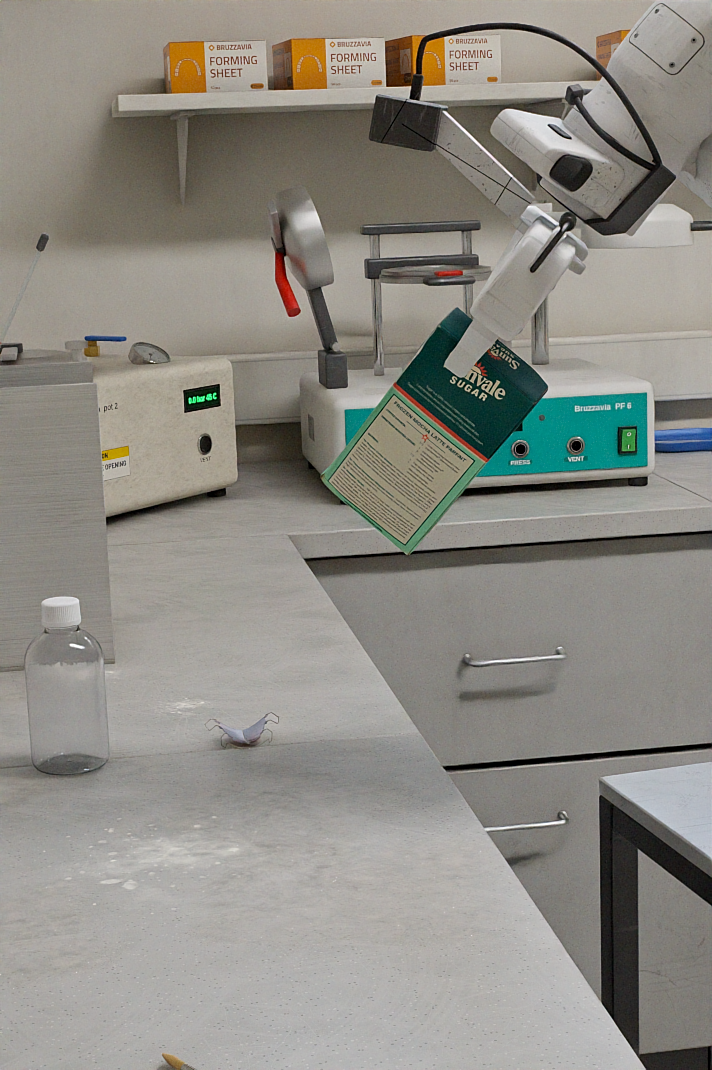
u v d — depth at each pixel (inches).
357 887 46.81
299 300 115.41
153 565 86.61
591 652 97.74
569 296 118.15
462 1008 39.86
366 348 115.67
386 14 112.98
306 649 70.33
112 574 84.97
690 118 48.83
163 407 98.77
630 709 98.71
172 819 52.26
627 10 115.32
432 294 116.69
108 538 93.53
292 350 115.92
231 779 55.53
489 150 115.57
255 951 43.18
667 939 101.62
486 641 96.68
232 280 114.50
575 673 97.82
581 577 96.87
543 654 97.33
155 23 110.89
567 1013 39.45
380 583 95.16
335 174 114.30
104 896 46.83
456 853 48.87
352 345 116.48
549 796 98.90
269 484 107.97
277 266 101.89
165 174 112.65
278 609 76.95
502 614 96.55
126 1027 39.56
